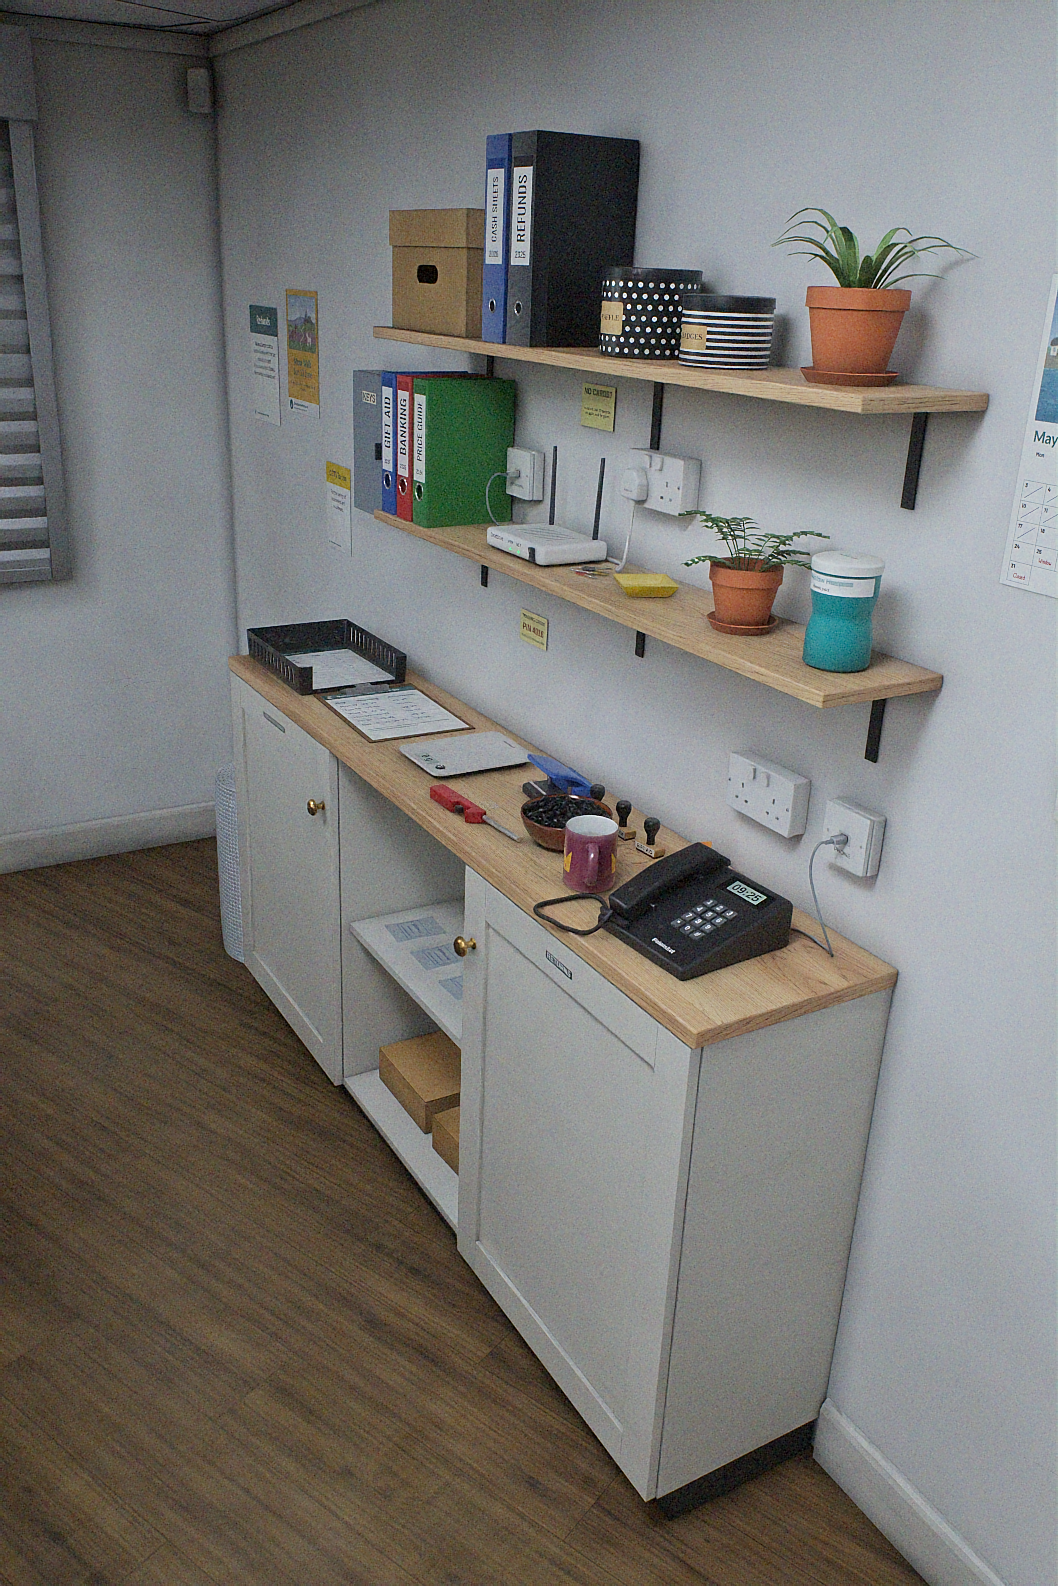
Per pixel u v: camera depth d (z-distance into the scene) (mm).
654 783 2244
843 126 1650
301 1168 2752
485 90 2363
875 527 1710
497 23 2295
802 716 1891
